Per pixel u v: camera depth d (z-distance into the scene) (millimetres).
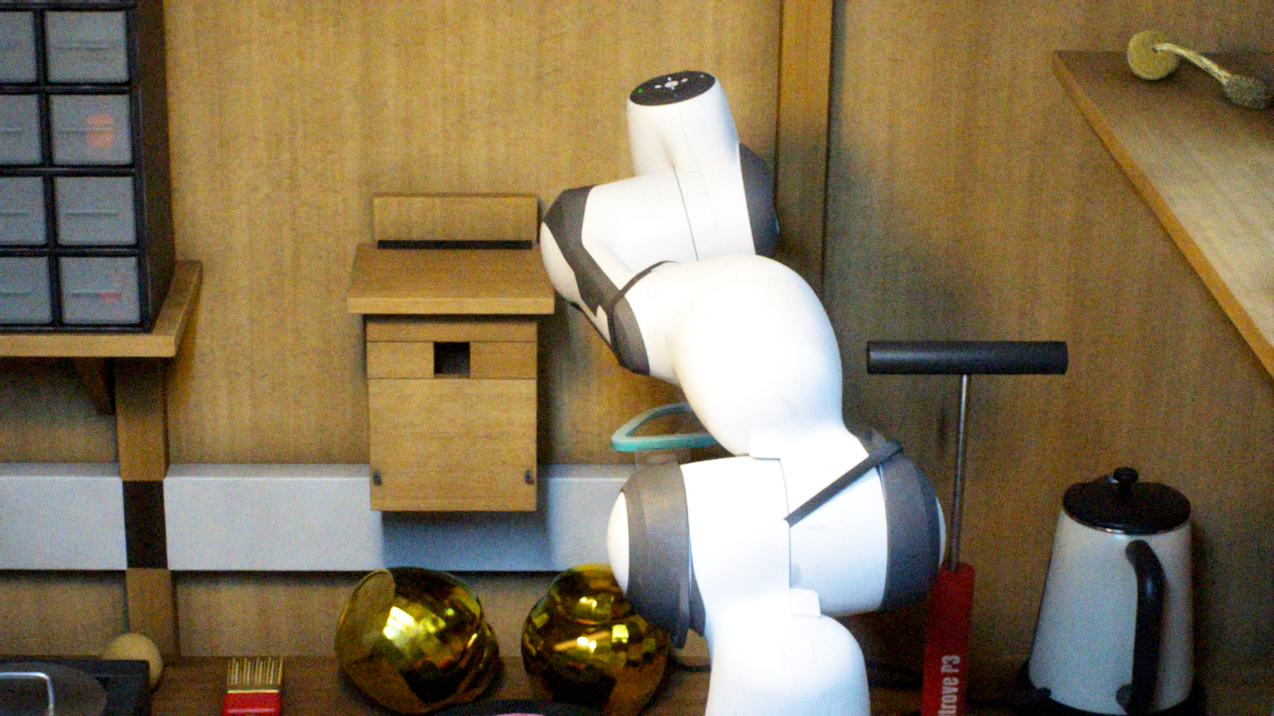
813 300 1812
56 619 2645
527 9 2437
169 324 2344
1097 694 2453
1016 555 2649
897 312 2553
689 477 1718
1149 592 2353
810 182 2463
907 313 2554
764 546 1693
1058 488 2624
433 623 2441
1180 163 2082
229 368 2555
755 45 2455
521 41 2448
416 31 2441
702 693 2556
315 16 2434
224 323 2538
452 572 2638
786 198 2468
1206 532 2646
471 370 2364
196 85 2454
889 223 2521
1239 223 1939
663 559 1693
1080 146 2498
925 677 2248
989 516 2633
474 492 2407
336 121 2470
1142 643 2366
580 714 2419
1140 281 2549
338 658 2478
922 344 2141
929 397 2586
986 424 2598
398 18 2437
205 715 2500
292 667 2595
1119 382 2586
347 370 2559
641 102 2079
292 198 2495
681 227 2021
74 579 2630
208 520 2569
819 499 1702
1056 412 2595
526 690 2557
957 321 2558
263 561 2586
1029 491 2625
